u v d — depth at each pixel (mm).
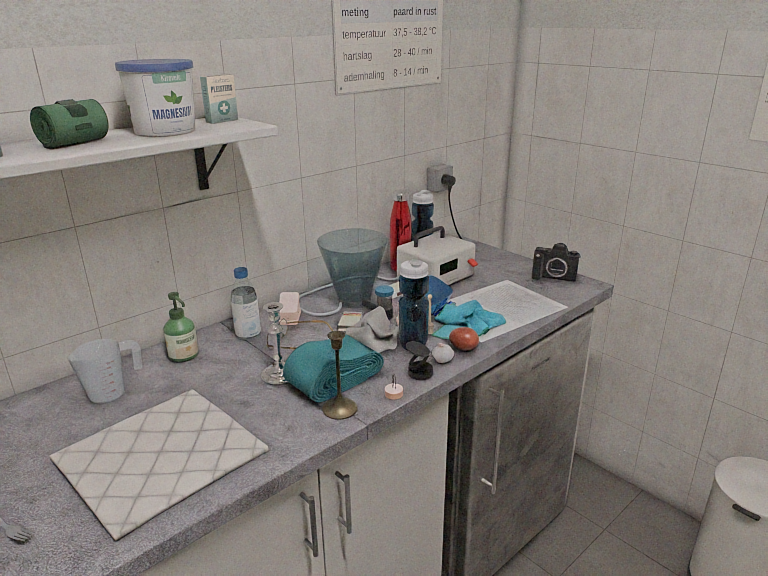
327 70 1635
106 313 1425
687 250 1913
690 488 2153
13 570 916
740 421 1947
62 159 1059
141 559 947
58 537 973
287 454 1150
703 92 1745
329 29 1600
